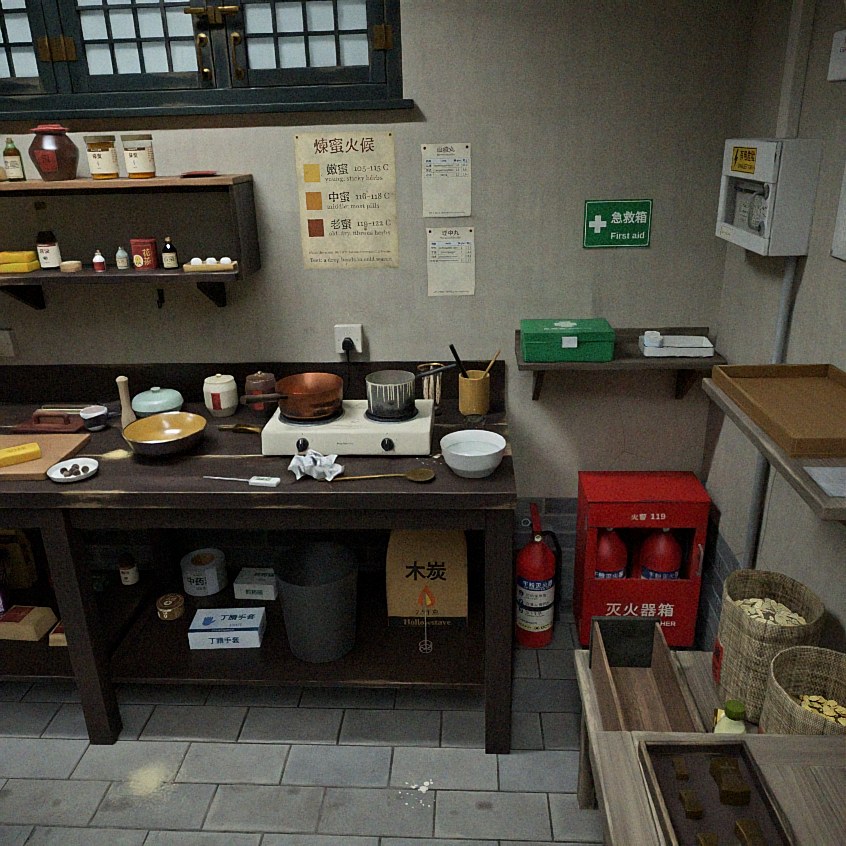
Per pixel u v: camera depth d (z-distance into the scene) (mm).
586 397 2468
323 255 2351
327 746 2201
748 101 2093
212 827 1954
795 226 1709
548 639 2596
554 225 2280
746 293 2115
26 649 2340
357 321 2421
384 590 2588
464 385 2302
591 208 2253
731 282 2236
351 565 2317
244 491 1881
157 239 2365
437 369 2143
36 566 2827
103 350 2506
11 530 2600
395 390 2058
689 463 2529
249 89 2200
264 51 2182
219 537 2737
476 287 2360
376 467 1994
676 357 2227
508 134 2197
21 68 2236
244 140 2245
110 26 2175
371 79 2173
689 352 2216
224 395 2350
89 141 2117
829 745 1093
